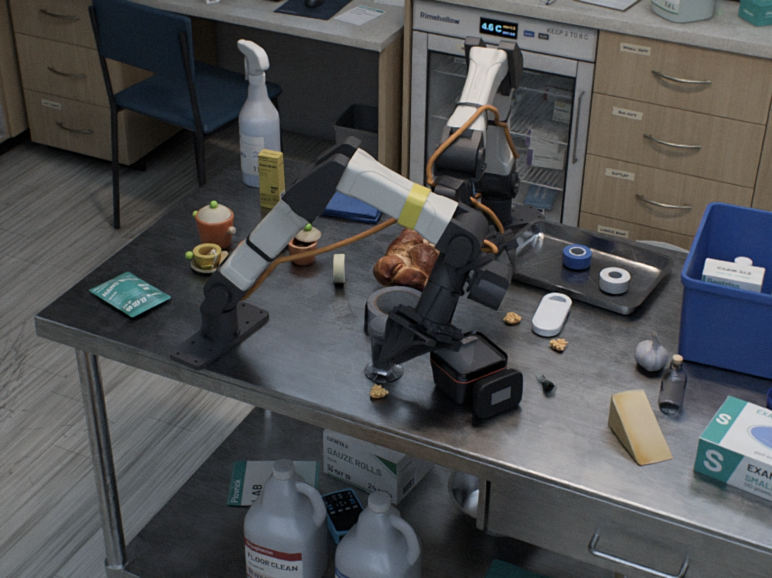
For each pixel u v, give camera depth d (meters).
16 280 4.039
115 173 4.197
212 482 2.845
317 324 2.246
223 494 2.812
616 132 3.678
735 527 1.817
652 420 1.977
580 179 3.821
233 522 2.736
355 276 2.383
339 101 4.804
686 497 1.870
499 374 2.013
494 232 2.147
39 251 4.191
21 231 4.301
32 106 4.656
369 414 2.031
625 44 3.532
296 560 2.489
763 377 2.122
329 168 1.916
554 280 2.375
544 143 3.824
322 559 2.573
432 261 2.317
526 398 2.070
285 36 4.768
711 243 2.318
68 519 3.114
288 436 2.984
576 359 2.163
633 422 1.965
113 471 2.489
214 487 2.831
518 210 2.582
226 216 2.425
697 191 3.655
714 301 2.071
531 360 2.159
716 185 3.619
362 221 2.554
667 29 3.444
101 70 4.420
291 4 4.063
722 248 2.318
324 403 2.054
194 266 2.388
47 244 4.230
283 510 2.470
